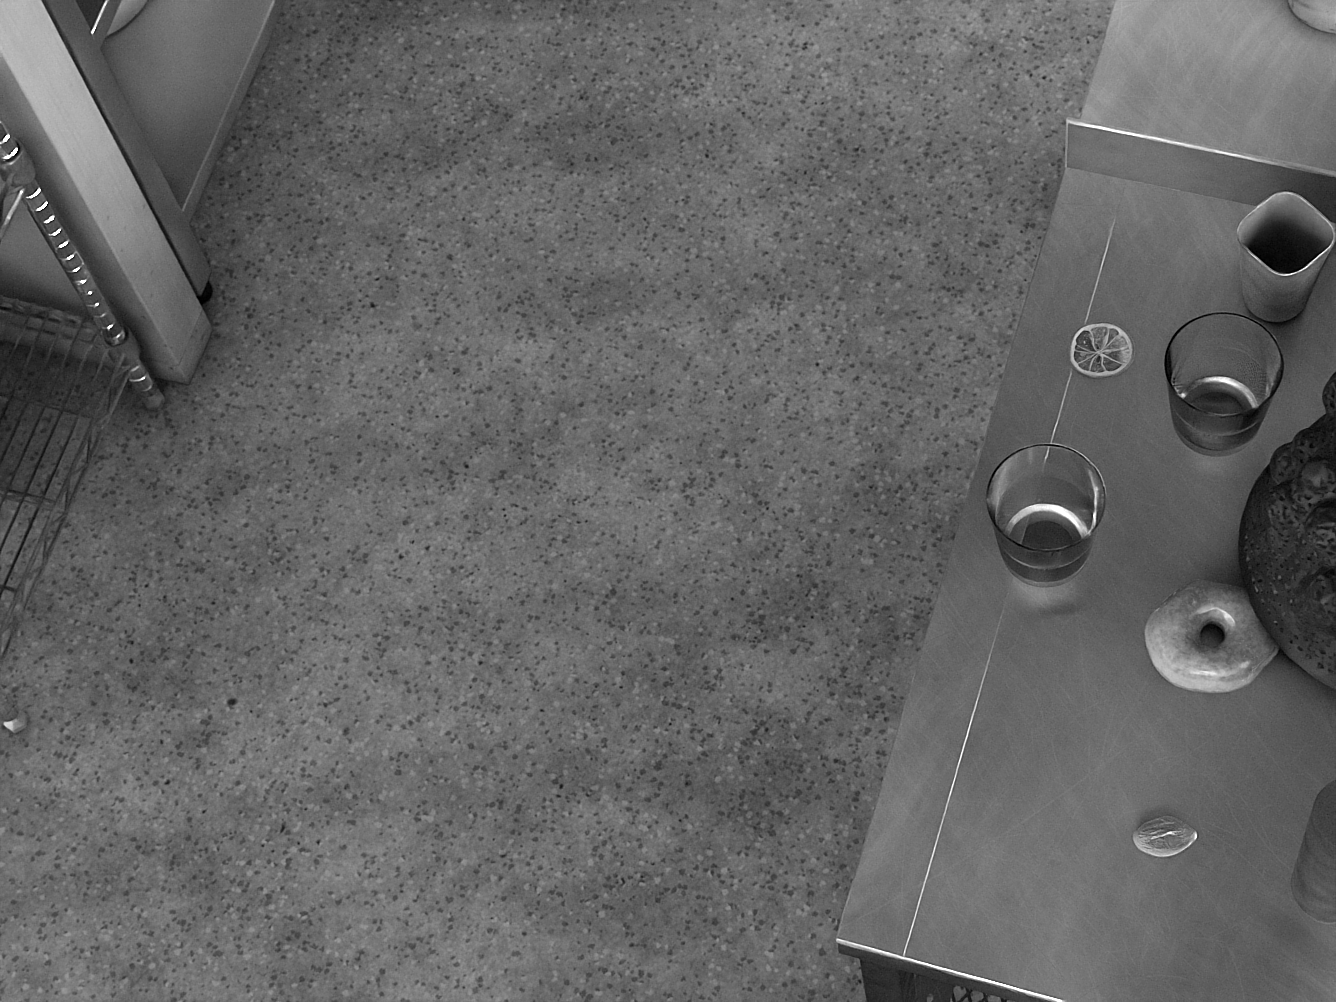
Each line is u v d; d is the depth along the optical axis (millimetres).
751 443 3257
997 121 3407
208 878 3100
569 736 3126
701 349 3316
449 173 3458
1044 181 3364
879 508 3205
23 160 2873
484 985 3015
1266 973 2030
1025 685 2143
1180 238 2293
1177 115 2343
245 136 3513
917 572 3166
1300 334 2245
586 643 3172
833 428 3254
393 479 3286
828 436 3250
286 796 3131
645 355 3321
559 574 3212
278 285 3415
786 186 3399
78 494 3322
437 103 3504
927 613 3144
